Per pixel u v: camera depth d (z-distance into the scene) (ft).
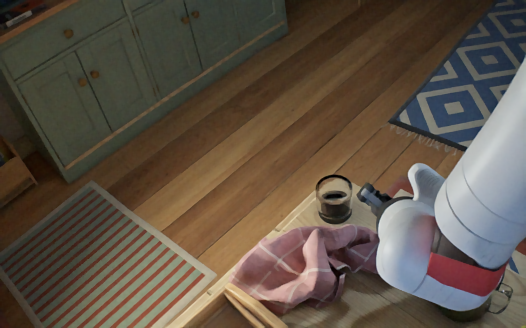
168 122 7.764
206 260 5.630
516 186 0.809
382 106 7.183
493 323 2.060
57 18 5.781
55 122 6.436
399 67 7.865
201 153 7.063
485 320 2.080
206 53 7.966
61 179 7.162
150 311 5.201
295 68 8.319
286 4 10.266
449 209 0.992
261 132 7.188
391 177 6.105
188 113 7.853
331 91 7.661
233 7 7.947
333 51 8.540
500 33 8.168
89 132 6.936
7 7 5.823
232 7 7.931
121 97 7.115
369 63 8.084
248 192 6.333
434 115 6.814
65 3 5.707
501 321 2.058
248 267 2.421
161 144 7.374
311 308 2.303
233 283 2.456
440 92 7.185
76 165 6.992
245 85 8.178
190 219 6.147
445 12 9.028
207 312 2.280
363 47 8.488
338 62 8.248
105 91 6.824
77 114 6.664
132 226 6.193
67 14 5.868
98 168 7.206
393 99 7.265
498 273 1.022
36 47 5.740
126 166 7.138
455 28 8.535
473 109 6.772
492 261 0.999
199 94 8.207
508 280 2.203
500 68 7.396
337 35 8.940
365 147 6.590
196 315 2.245
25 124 6.875
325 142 6.800
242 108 7.708
